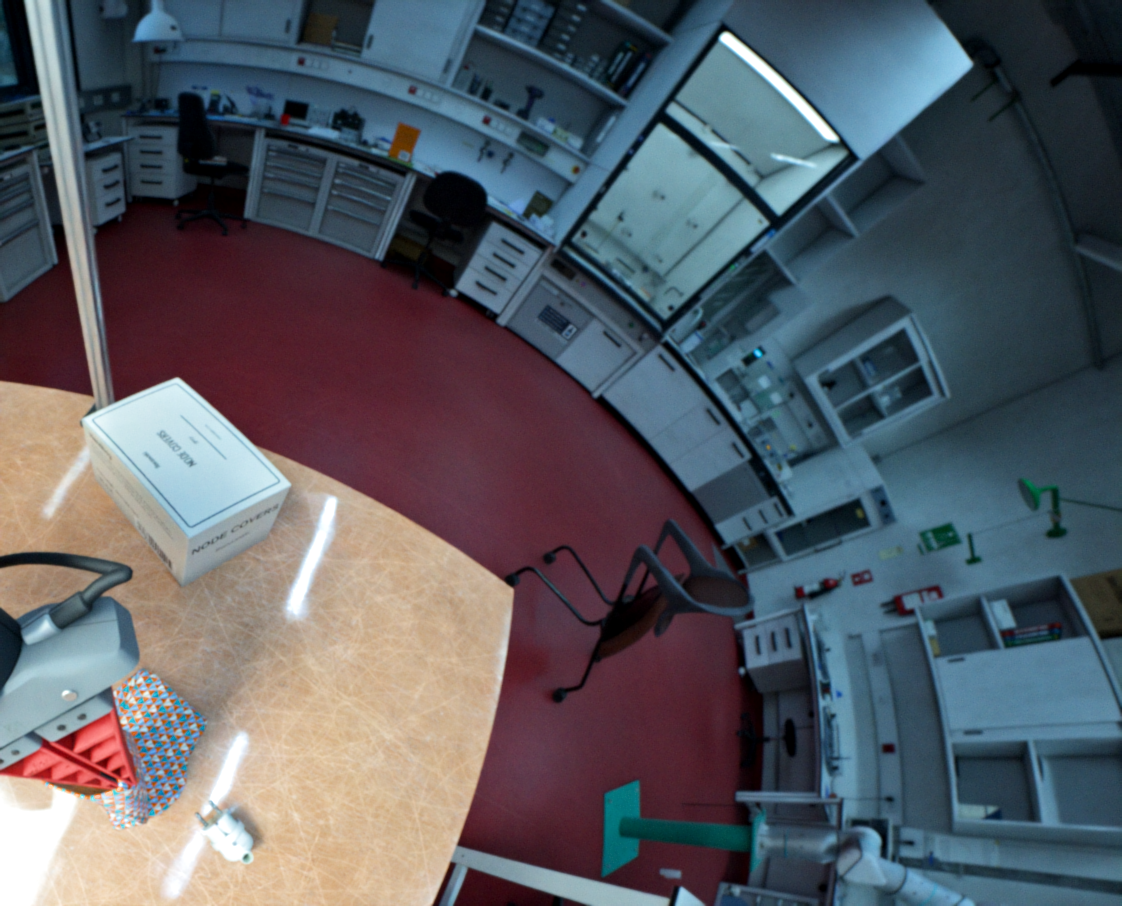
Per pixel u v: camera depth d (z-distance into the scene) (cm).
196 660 43.7
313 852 41.1
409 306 161.9
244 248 168.5
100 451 37.8
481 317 165.7
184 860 41.2
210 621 44.2
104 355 36.6
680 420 105.6
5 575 45.1
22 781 42.3
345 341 152.8
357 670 43.5
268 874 40.9
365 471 140.5
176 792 41.6
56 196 138.1
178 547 37.3
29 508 46.2
